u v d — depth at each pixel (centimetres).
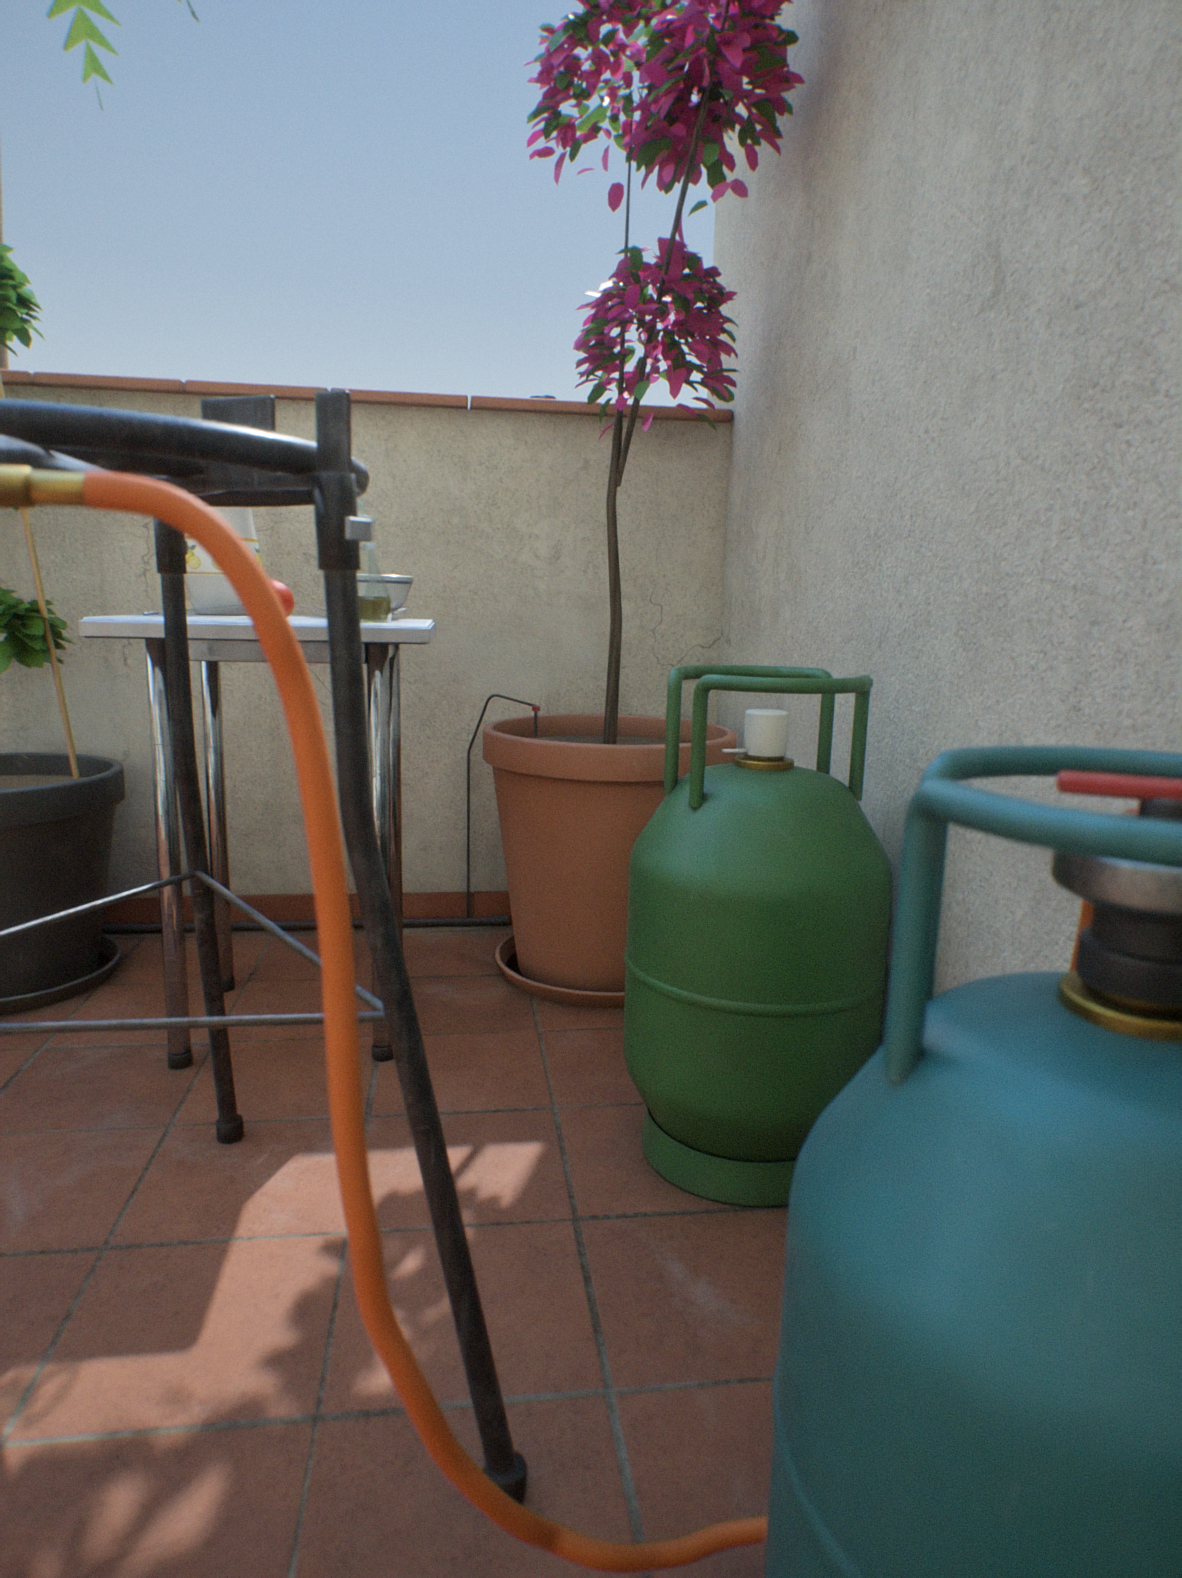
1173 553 73.9
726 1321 92.3
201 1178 112.7
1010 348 95.4
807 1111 105.4
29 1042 145.4
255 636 123.7
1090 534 83.5
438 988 169.5
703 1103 106.3
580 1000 162.9
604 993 161.5
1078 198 85.1
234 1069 138.8
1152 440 76.1
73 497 40.3
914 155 115.2
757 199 174.6
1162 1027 42.1
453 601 190.6
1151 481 76.2
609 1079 138.7
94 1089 132.2
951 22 106.7
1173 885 40.2
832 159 140.1
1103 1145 38.0
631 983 113.7
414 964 180.3
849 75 134.1
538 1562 68.7
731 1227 106.3
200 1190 110.5
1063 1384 35.6
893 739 120.9
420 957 183.9
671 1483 75.2
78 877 160.0
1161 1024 42.1
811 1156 49.6
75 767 163.4
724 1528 65.6
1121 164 79.6
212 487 68.8
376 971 69.3
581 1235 104.3
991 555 98.8
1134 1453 34.2
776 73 135.9
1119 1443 34.4
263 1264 98.5
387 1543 69.8
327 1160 117.0
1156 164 75.6
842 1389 42.6
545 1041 150.2
